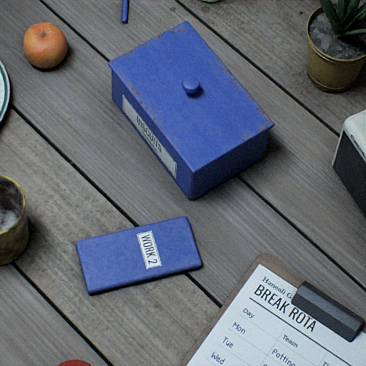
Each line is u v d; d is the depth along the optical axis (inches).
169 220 53.54
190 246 52.80
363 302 52.20
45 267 52.22
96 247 52.46
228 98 54.59
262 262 52.87
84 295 51.54
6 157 55.49
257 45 60.46
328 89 58.59
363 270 53.17
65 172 55.21
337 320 50.97
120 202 54.42
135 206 54.34
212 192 55.06
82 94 57.91
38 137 56.27
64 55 58.30
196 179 53.07
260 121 53.94
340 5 55.91
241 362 49.93
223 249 53.31
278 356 50.20
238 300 51.63
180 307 51.50
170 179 55.33
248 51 60.19
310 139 57.23
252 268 52.66
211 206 54.61
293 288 52.15
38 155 55.67
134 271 51.88
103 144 56.25
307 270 52.96
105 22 60.73
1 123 56.61
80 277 52.05
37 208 53.97
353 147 52.46
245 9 61.84
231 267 52.80
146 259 52.25
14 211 53.29
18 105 57.27
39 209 53.95
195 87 53.80
